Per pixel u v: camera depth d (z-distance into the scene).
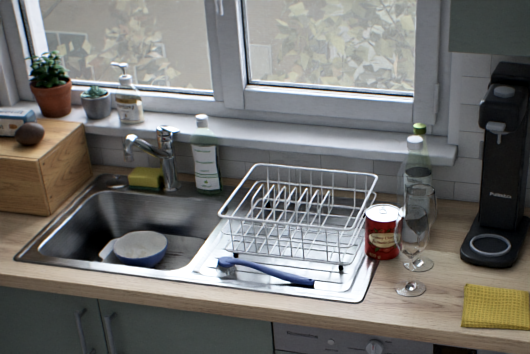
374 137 2.465
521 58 2.240
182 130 2.523
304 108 2.492
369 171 2.512
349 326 2.045
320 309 2.065
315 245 2.310
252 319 2.154
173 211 2.552
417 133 2.271
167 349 2.273
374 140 2.448
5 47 2.630
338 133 2.490
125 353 2.316
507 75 2.094
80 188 2.587
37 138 2.408
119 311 2.242
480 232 2.301
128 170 2.679
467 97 2.328
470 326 1.996
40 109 2.607
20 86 2.699
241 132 2.506
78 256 2.498
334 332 2.116
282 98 2.491
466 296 2.072
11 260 2.263
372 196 2.520
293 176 2.579
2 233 2.378
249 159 2.583
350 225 2.388
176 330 2.231
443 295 2.105
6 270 2.225
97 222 2.583
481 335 1.973
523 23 1.855
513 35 1.873
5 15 2.581
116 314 2.250
